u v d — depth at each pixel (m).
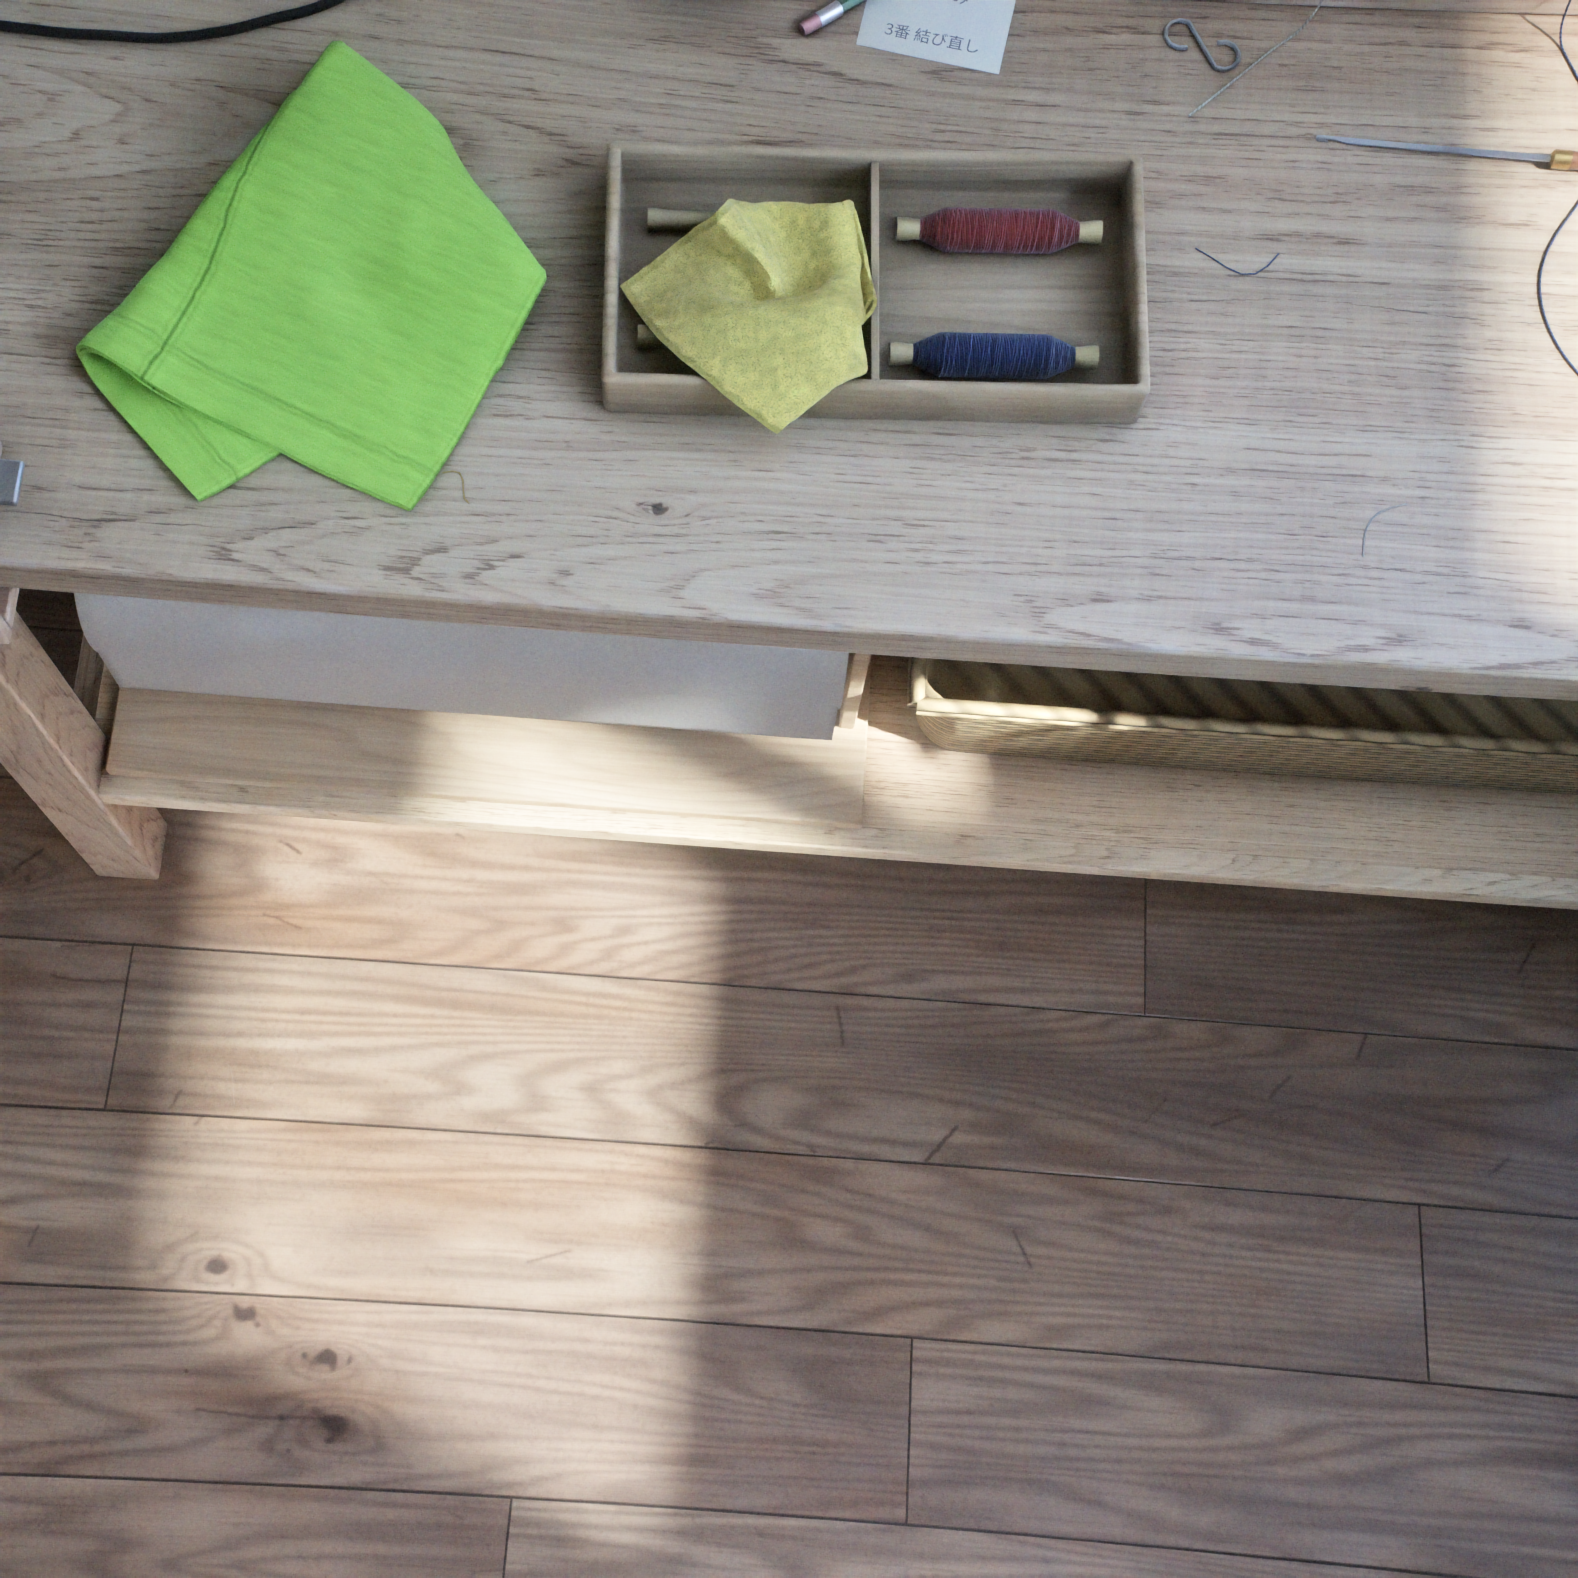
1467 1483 1.691
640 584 1.026
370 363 1.044
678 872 1.820
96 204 1.078
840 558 1.034
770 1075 1.768
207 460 1.032
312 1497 1.657
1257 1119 1.771
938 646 1.034
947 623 1.025
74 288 1.063
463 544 1.029
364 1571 1.642
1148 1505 1.676
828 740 1.634
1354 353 1.077
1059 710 1.532
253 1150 1.736
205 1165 1.731
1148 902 1.826
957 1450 1.683
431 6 1.120
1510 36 1.134
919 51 1.122
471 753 1.621
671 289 1.052
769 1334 1.704
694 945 1.800
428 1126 1.746
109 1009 1.767
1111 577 1.035
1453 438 1.064
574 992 1.784
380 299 1.051
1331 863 1.630
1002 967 1.803
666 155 1.068
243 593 1.030
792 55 1.120
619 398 1.040
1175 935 1.817
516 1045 1.769
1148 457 1.056
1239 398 1.067
